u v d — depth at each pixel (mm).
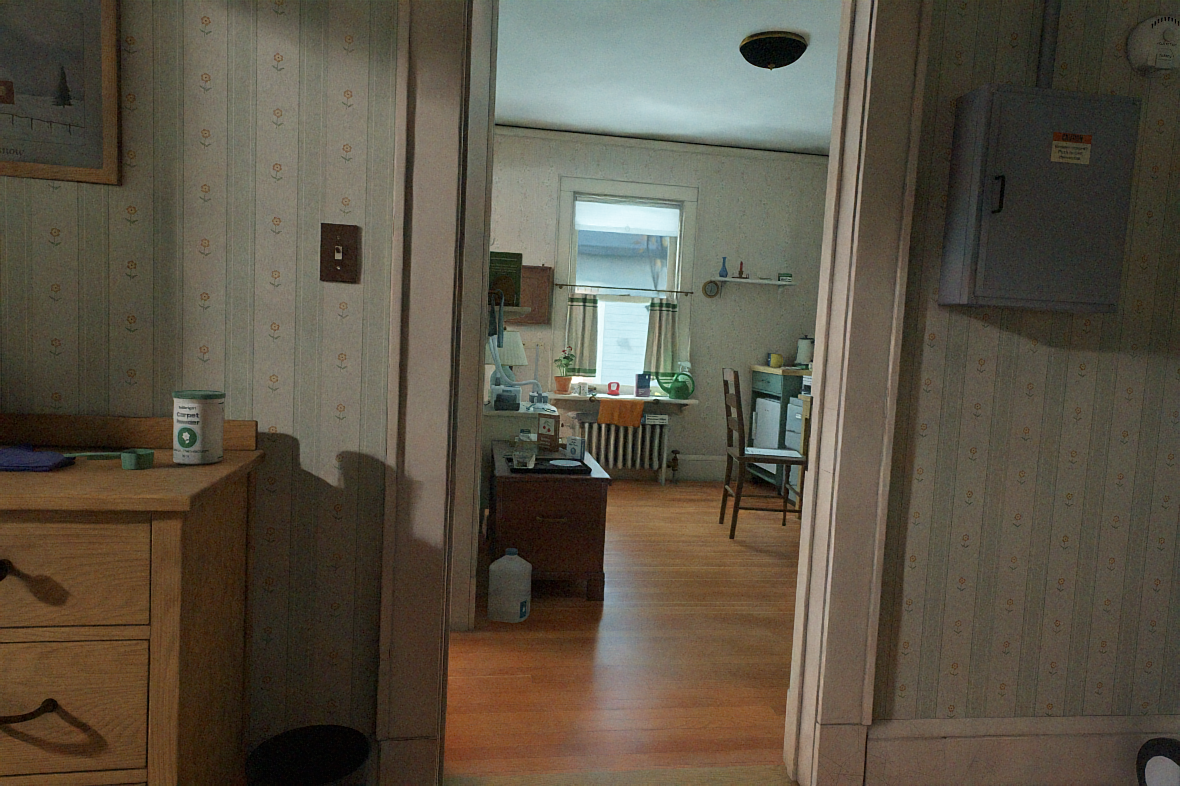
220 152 1510
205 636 1298
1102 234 1696
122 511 1141
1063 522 1877
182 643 1176
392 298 1558
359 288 1572
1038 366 1831
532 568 3039
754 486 5660
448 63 1545
